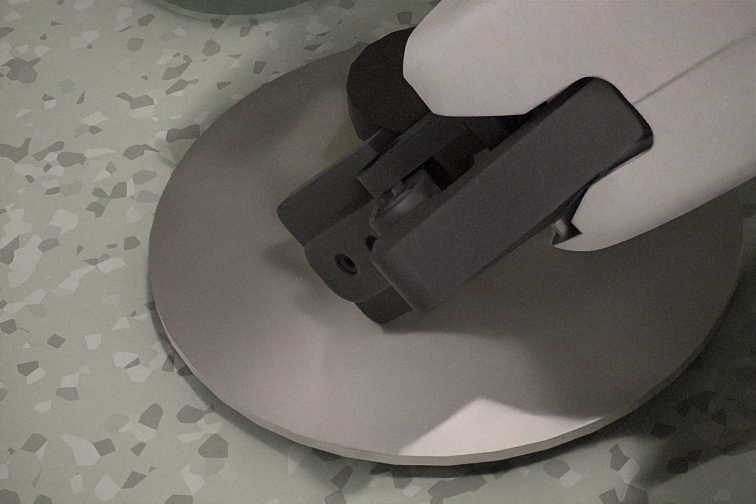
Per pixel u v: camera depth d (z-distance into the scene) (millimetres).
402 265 305
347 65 458
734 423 392
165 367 415
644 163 298
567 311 393
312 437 385
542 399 384
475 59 305
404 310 384
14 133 470
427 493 386
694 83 282
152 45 489
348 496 387
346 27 488
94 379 414
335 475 391
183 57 485
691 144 290
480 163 309
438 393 385
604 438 392
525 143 299
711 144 288
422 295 306
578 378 386
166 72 482
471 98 311
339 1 495
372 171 345
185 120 469
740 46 273
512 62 300
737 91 279
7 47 493
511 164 300
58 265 438
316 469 392
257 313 402
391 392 386
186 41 489
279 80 460
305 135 431
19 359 420
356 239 366
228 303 406
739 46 273
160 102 474
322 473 392
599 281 397
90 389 412
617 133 298
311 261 379
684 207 303
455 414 383
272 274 405
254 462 395
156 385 411
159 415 406
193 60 484
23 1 506
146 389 411
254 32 489
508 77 303
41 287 434
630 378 387
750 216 431
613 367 388
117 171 458
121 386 412
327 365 391
